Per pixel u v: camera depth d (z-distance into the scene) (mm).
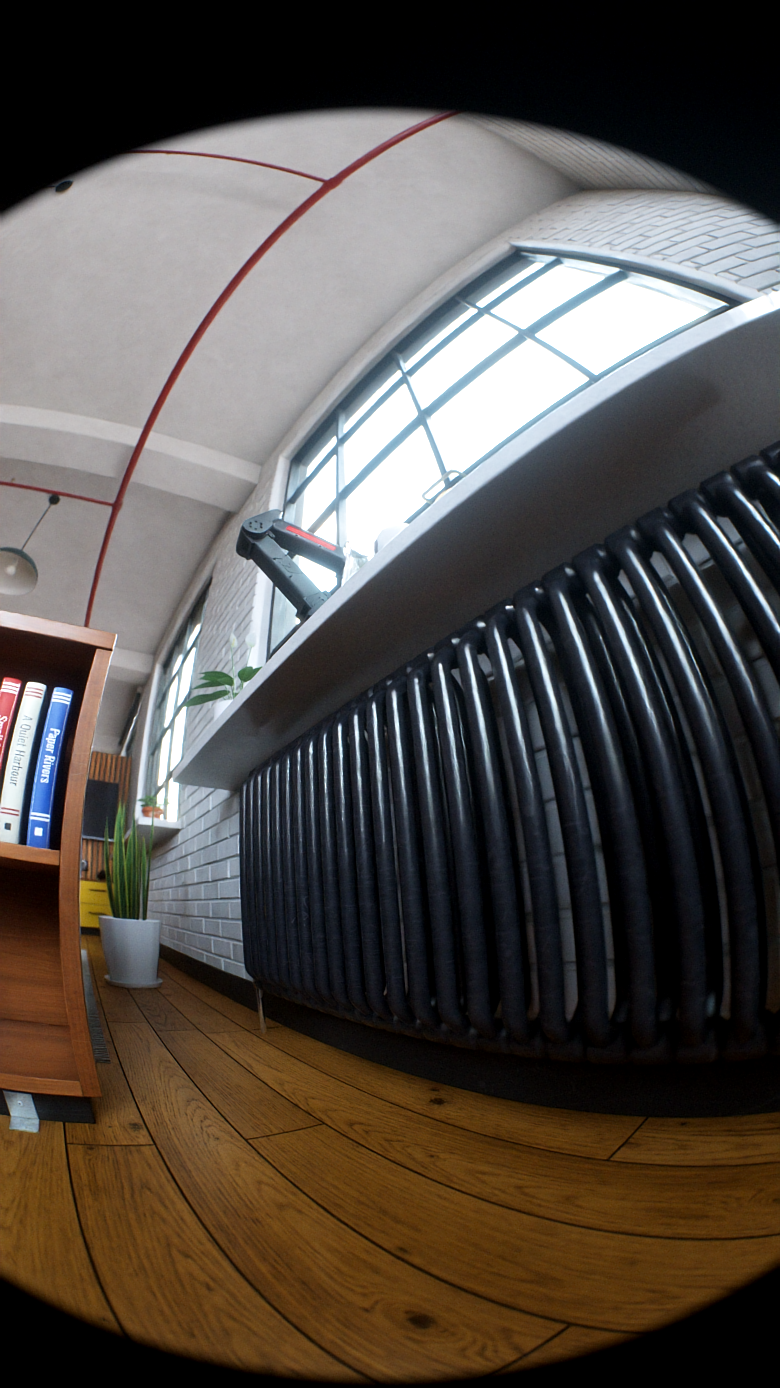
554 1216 163
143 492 2580
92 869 3698
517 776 427
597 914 333
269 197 552
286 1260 125
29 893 559
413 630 690
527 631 445
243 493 2547
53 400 1549
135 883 1453
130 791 4378
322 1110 459
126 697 5525
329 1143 357
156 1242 112
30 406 1505
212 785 1404
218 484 2432
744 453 303
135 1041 683
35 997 487
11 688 459
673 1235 79
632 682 342
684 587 309
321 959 648
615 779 343
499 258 932
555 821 538
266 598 1814
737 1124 194
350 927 601
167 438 2141
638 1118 298
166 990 1294
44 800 452
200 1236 139
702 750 284
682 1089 279
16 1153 160
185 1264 93
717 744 275
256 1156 310
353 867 641
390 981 508
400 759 583
